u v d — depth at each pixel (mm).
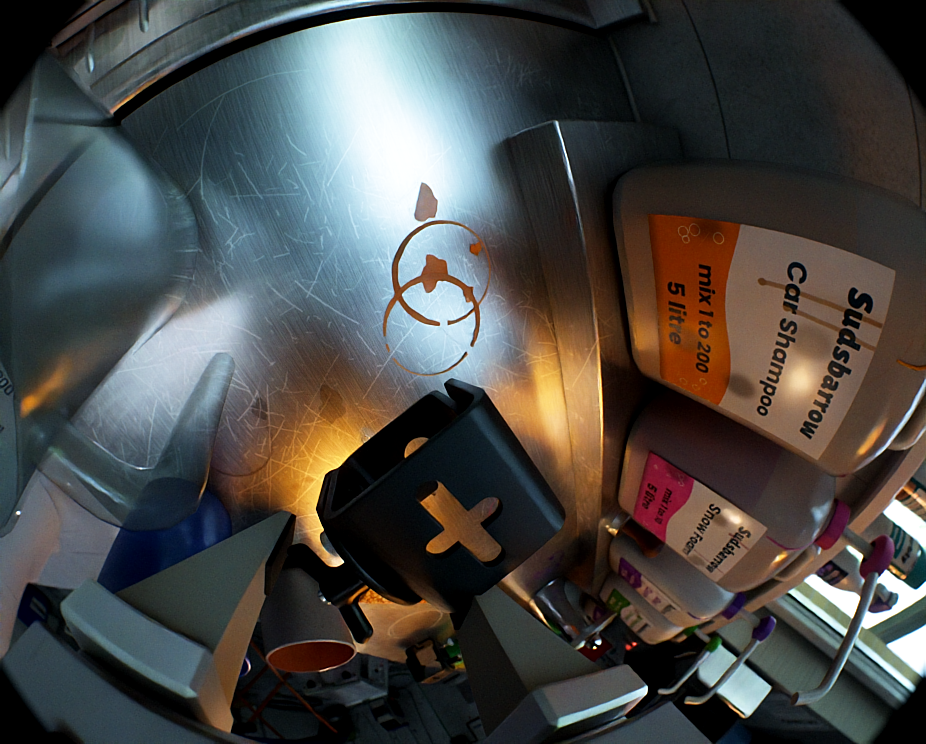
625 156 164
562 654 58
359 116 124
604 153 155
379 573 78
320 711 2333
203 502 145
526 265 221
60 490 121
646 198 143
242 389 155
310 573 82
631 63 162
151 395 122
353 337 180
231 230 120
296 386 173
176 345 124
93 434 100
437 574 77
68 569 121
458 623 81
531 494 83
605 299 206
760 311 114
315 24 83
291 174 123
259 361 156
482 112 154
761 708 277
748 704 254
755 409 147
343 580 79
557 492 378
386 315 185
